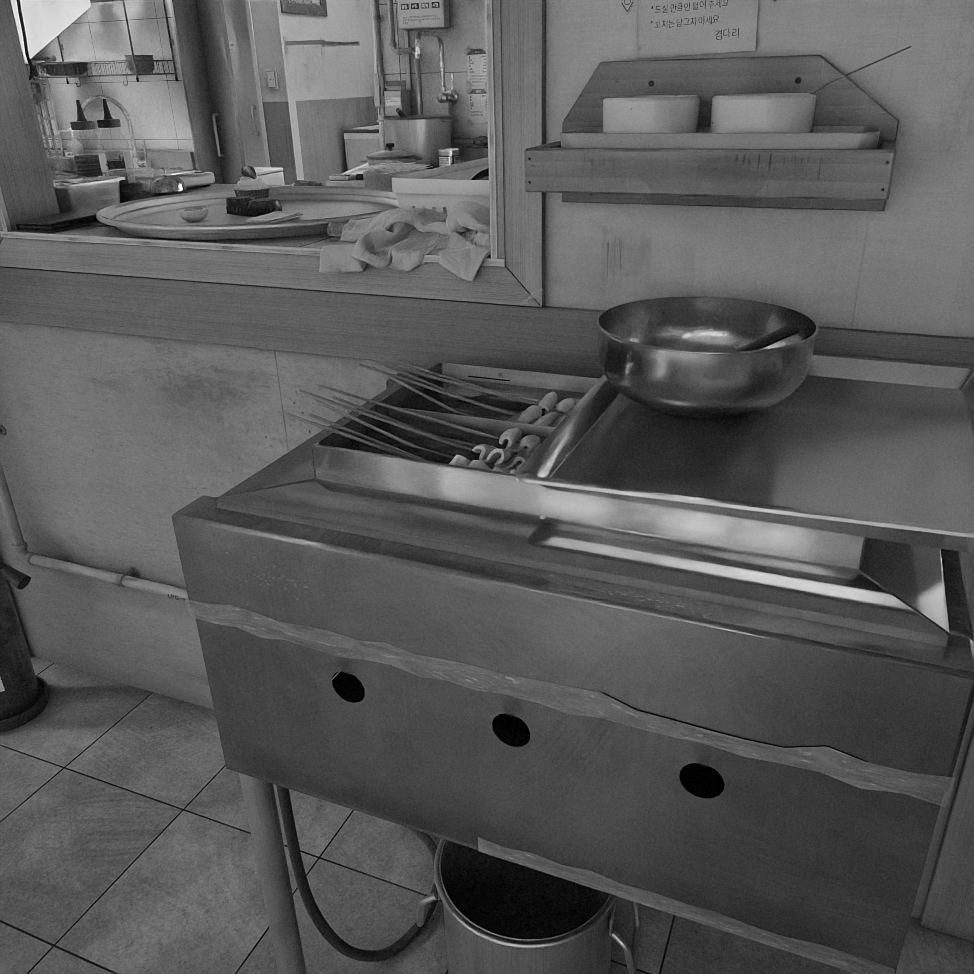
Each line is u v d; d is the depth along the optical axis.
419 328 1.269
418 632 0.807
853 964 0.772
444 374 1.154
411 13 3.310
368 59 6.254
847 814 0.709
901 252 0.995
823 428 0.895
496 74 1.073
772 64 0.956
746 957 1.315
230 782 1.670
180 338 1.456
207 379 1.486
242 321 1.390
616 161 0.932
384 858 1.498
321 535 0.827
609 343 0.910
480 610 0.767
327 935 1.257
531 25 1.036
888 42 0.919
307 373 1.397
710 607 0.700
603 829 0.824
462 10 3.286
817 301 1.052
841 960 0.776
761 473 0.799
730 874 0.785
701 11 0.972
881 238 0.997
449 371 1.149
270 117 5.574
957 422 0.901
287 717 0.940
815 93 0.952
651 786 0.779
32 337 1.611
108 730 1.814
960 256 0.974
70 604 1.911
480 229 1.197
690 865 0.800
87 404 1.627
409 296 1.250
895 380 1.017
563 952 1.132
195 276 1.386
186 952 1.345
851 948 0.765
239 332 1.402
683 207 1.068
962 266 0.977
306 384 1.407
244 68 5.552
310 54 5.620
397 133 3.248
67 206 1.620
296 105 5.563
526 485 0.816
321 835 1.547
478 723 0.831
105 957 1.340
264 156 5.757
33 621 1.995
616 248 1.121
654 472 0.806
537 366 1.220
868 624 0.662
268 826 1.063
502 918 1.382
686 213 1.069
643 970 1.300
